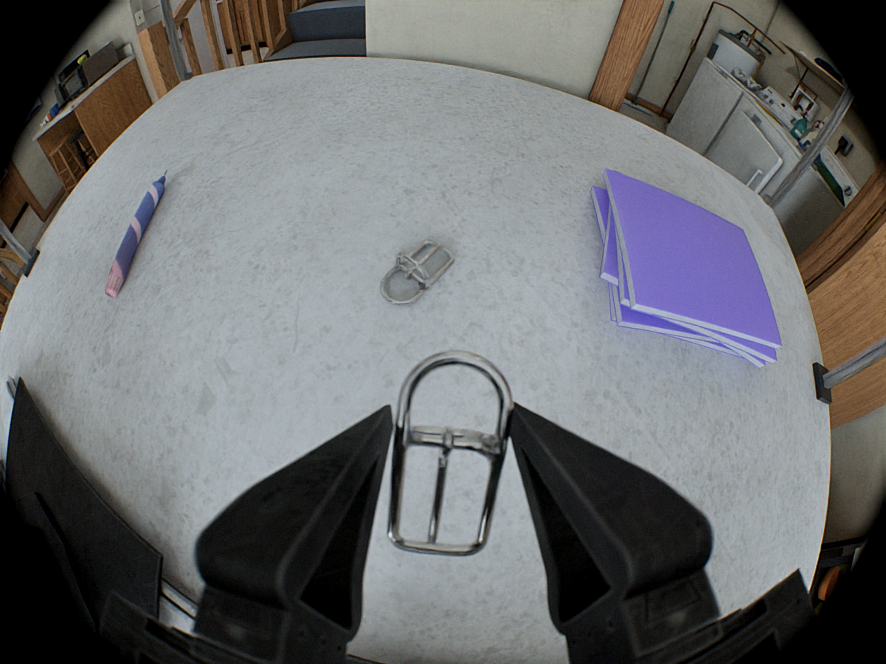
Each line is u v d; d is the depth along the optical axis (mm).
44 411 161
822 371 267
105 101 817
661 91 2133
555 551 71
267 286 257
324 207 298
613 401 240
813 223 824
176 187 308
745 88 982
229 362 226
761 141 885
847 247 413
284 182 312
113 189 310
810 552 157
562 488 65
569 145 386
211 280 255
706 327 236
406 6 423
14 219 1176
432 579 177
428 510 198
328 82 428
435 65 476
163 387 209
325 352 238
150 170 326
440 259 281
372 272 270
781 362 276
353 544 74
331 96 403
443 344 249
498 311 265
